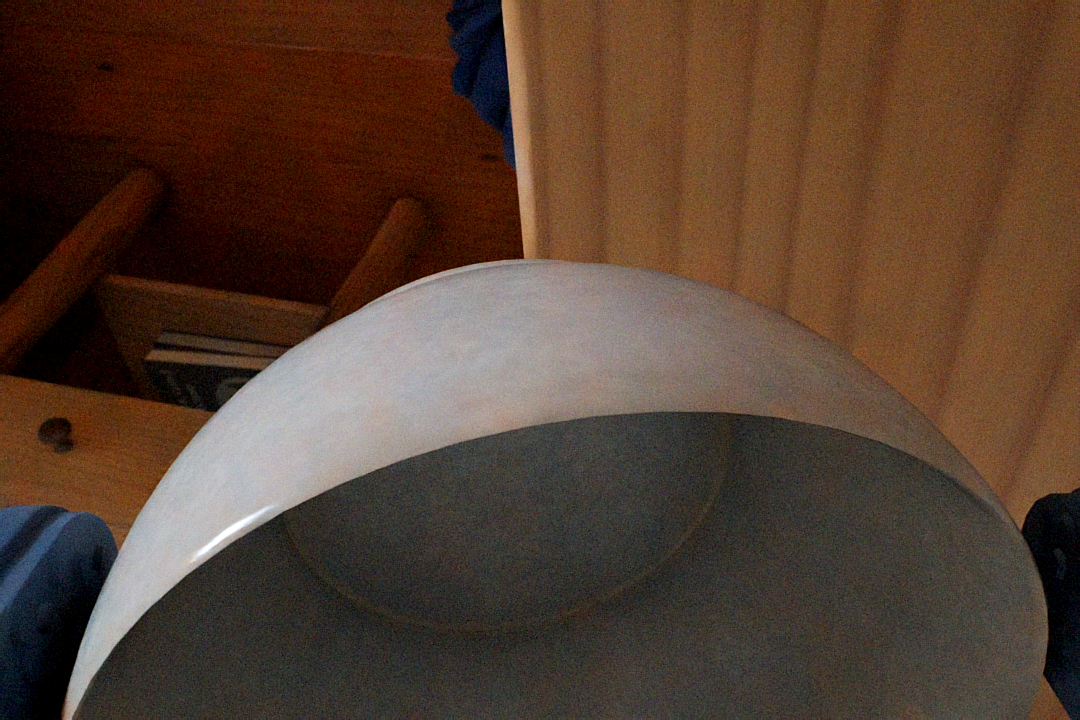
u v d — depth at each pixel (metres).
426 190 1.361
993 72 0.177
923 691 0.126
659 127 0.203
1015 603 0.104
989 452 0.235
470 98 1.220
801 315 0.224
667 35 0.189
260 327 1.364
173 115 1.400
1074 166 0.184
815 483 0.132
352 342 0.091
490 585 0.154
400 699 0.151
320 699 0.143
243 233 1.517
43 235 1.654
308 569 0.144
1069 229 0.192
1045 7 0.167
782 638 0.144
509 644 0.159
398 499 0.140
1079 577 0.100
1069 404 0.219
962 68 0.178
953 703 0.121
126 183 1.448
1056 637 0.105
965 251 0.202
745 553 0.147
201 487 0.085
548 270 0.097
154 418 1.117
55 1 1.327
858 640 0.135
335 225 1.452
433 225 1.385
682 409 0.077
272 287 1.579
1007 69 0.176
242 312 1.353
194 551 0.079
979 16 0.171
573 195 0.220
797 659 0.143
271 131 1.370
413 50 1.222
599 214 0.221
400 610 0.154
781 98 0.191
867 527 0.128
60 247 1.352
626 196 0.216
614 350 0.081
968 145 0.187
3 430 1.121
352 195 1.405
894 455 0.113
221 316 1.372
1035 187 0.189
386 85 1.267
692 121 0.200
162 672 0.118
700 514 0.152
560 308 0.087
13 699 0.094
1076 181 0.186
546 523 0.148
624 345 0.082
